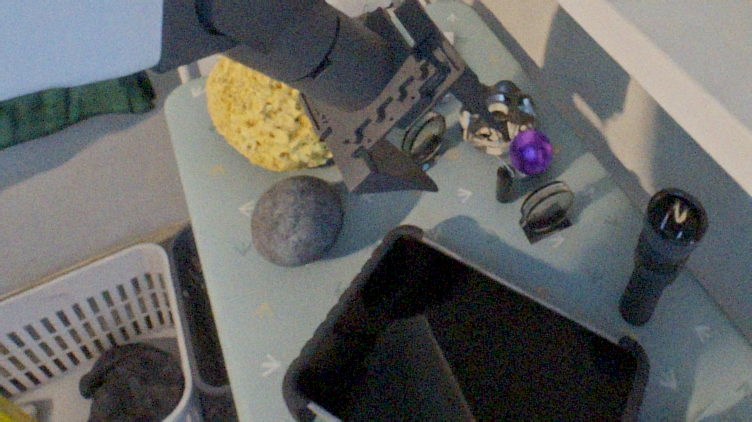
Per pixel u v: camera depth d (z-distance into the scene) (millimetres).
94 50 226
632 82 560
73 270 1075
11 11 199
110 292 1093
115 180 1019
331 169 555
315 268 484
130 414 1026
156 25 242
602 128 631
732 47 214
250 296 462
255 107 492
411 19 451
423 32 439
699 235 383
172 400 1066
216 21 262
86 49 224
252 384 417
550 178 571
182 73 660
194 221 506
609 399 403
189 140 564
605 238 529
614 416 395
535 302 448
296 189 461
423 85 393
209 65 667
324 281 476
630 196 623
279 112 487
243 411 406
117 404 1026
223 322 447
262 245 447
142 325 1170
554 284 493
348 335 416
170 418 891
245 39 282
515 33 740
